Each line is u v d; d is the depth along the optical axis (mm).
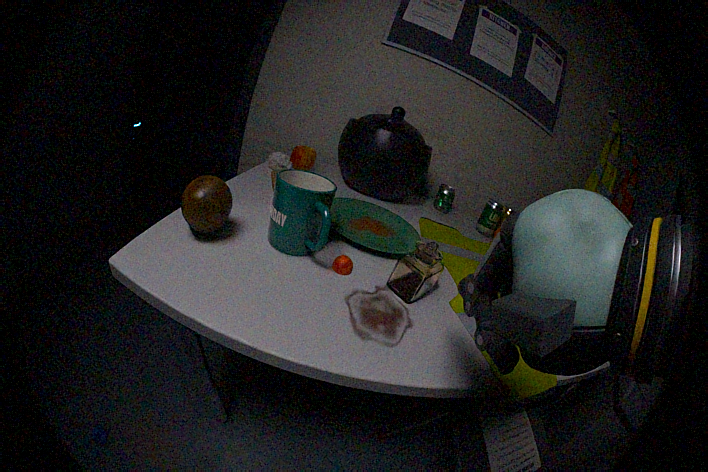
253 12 1447
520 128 701
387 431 693
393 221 500
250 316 210
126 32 439
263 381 764
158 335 714
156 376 562
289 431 611
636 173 466
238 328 193
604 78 420
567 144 672
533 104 628
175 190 1762
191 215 240
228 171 896
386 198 630
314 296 264
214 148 2155
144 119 3871
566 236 61
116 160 862
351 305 269
